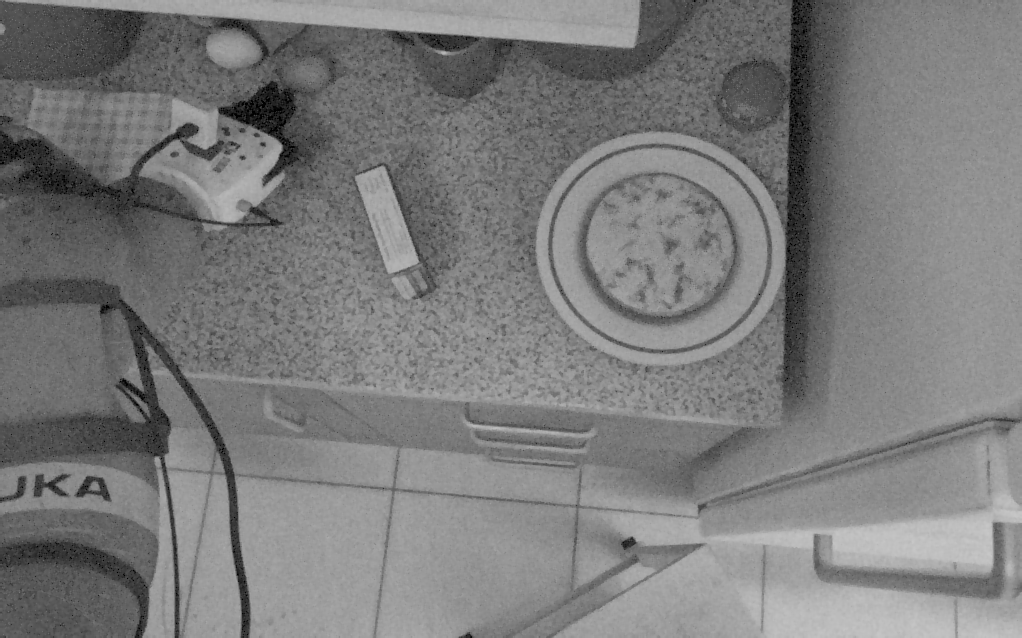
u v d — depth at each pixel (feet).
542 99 3.199
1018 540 1.971
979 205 1.959
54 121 3.186
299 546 5.673
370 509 5.727
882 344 2.483
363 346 2.974
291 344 2.979
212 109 2.588
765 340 2.965
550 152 3.146
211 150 2.698
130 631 1.836
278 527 5.704
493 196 3.106
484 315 2.997
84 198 2.333
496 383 2.938
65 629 1.688
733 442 4.456
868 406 2.553
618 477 5.762
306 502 5.743
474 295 3.015
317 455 5.818
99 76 3.241
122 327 2.324
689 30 3.264
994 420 1.920
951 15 2.202
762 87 3.043
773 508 3.541
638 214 2.991
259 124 2.910
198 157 2.729
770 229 2.999
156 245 2.460
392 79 3.226
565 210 3.030
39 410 1.990
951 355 2.035
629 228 2.979
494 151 3.149
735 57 3.234
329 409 4.057
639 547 5.336
